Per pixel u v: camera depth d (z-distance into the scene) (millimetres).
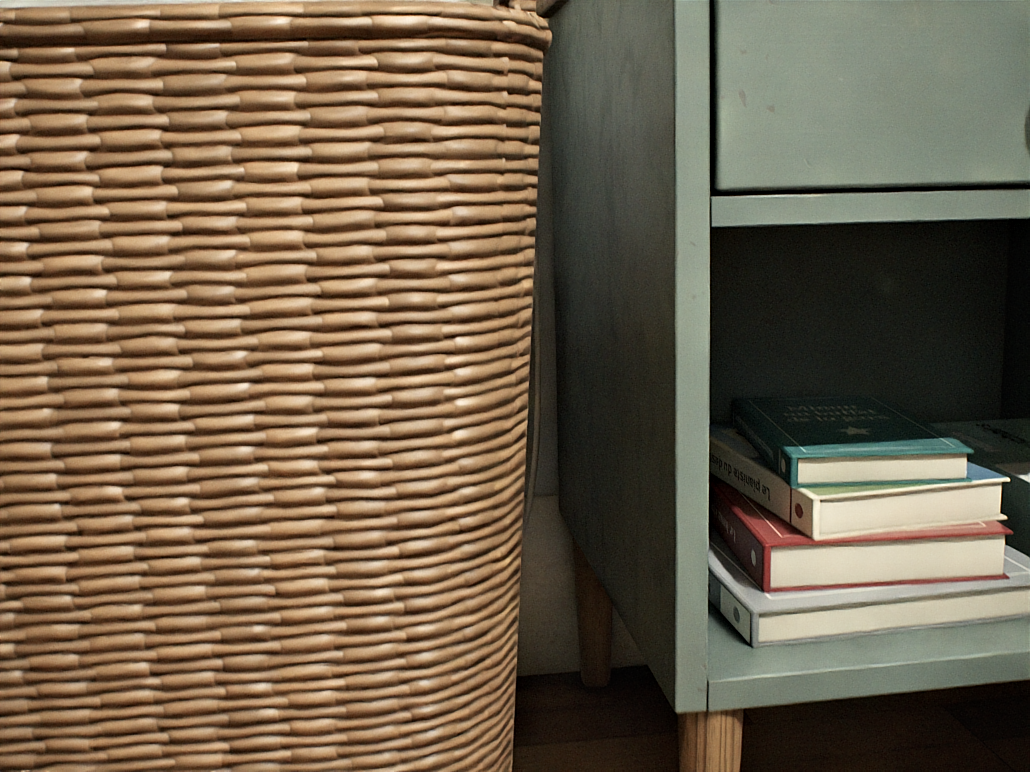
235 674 462
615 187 647
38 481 432
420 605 469
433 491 458
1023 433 824
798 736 835
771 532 642
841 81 516
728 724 579
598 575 763
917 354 937
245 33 400
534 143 469
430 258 434
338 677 469
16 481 431
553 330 922
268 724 470
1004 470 727
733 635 623
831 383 932
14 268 411
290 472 444
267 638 460
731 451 736
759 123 515
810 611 611
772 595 623
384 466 449
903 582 632
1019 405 927
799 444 663
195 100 405
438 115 421
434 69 417
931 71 521
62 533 438
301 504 448
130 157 407
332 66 409
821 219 530
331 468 446
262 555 451
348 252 426
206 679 461
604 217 682
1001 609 631
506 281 462
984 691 895
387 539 457
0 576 439
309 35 404
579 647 930
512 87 443
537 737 847
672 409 544
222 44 402
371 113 415
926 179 530
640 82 573
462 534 472
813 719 860
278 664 464
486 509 479
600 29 664
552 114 858
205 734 467
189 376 430
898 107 522
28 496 433
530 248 480
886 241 915
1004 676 590
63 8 391
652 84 549
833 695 578
